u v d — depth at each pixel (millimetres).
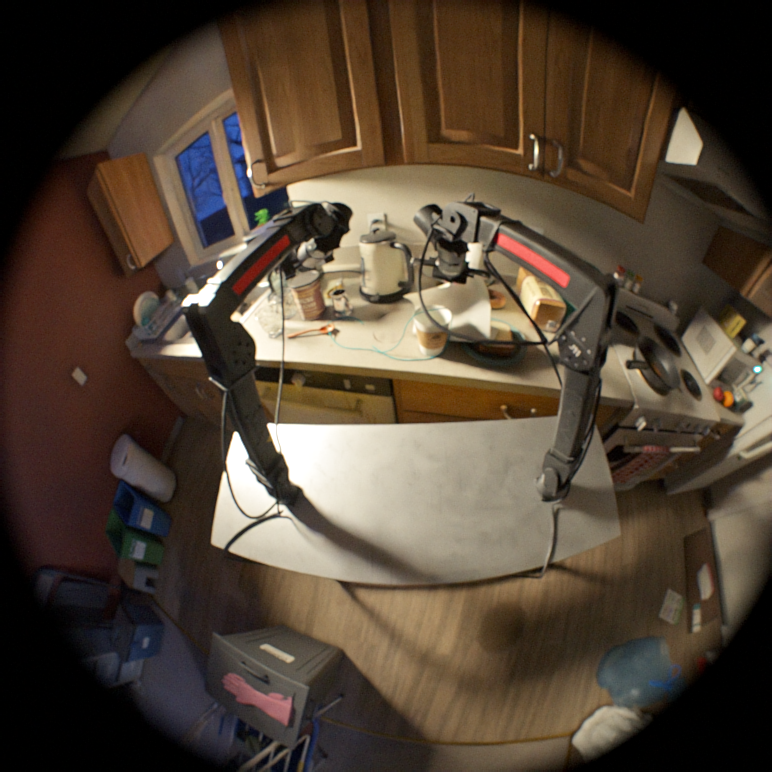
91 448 675
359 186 746
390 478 531
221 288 235
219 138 500
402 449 572
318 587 995
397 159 440
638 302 705
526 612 789
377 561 421
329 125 341
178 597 763
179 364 930
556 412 658
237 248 1011
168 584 805
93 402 719
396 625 851
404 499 500
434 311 614
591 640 513
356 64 174
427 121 320
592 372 248
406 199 773
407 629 832
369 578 398
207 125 396
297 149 401
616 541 884
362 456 568
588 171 290
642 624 414
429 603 923
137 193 455
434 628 823
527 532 420
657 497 938
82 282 465
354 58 158
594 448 506
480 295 569
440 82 210
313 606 918
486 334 577
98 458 730
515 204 678
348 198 796
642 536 821
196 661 459
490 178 620
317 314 785
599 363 256
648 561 686
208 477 1401
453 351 653
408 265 692
